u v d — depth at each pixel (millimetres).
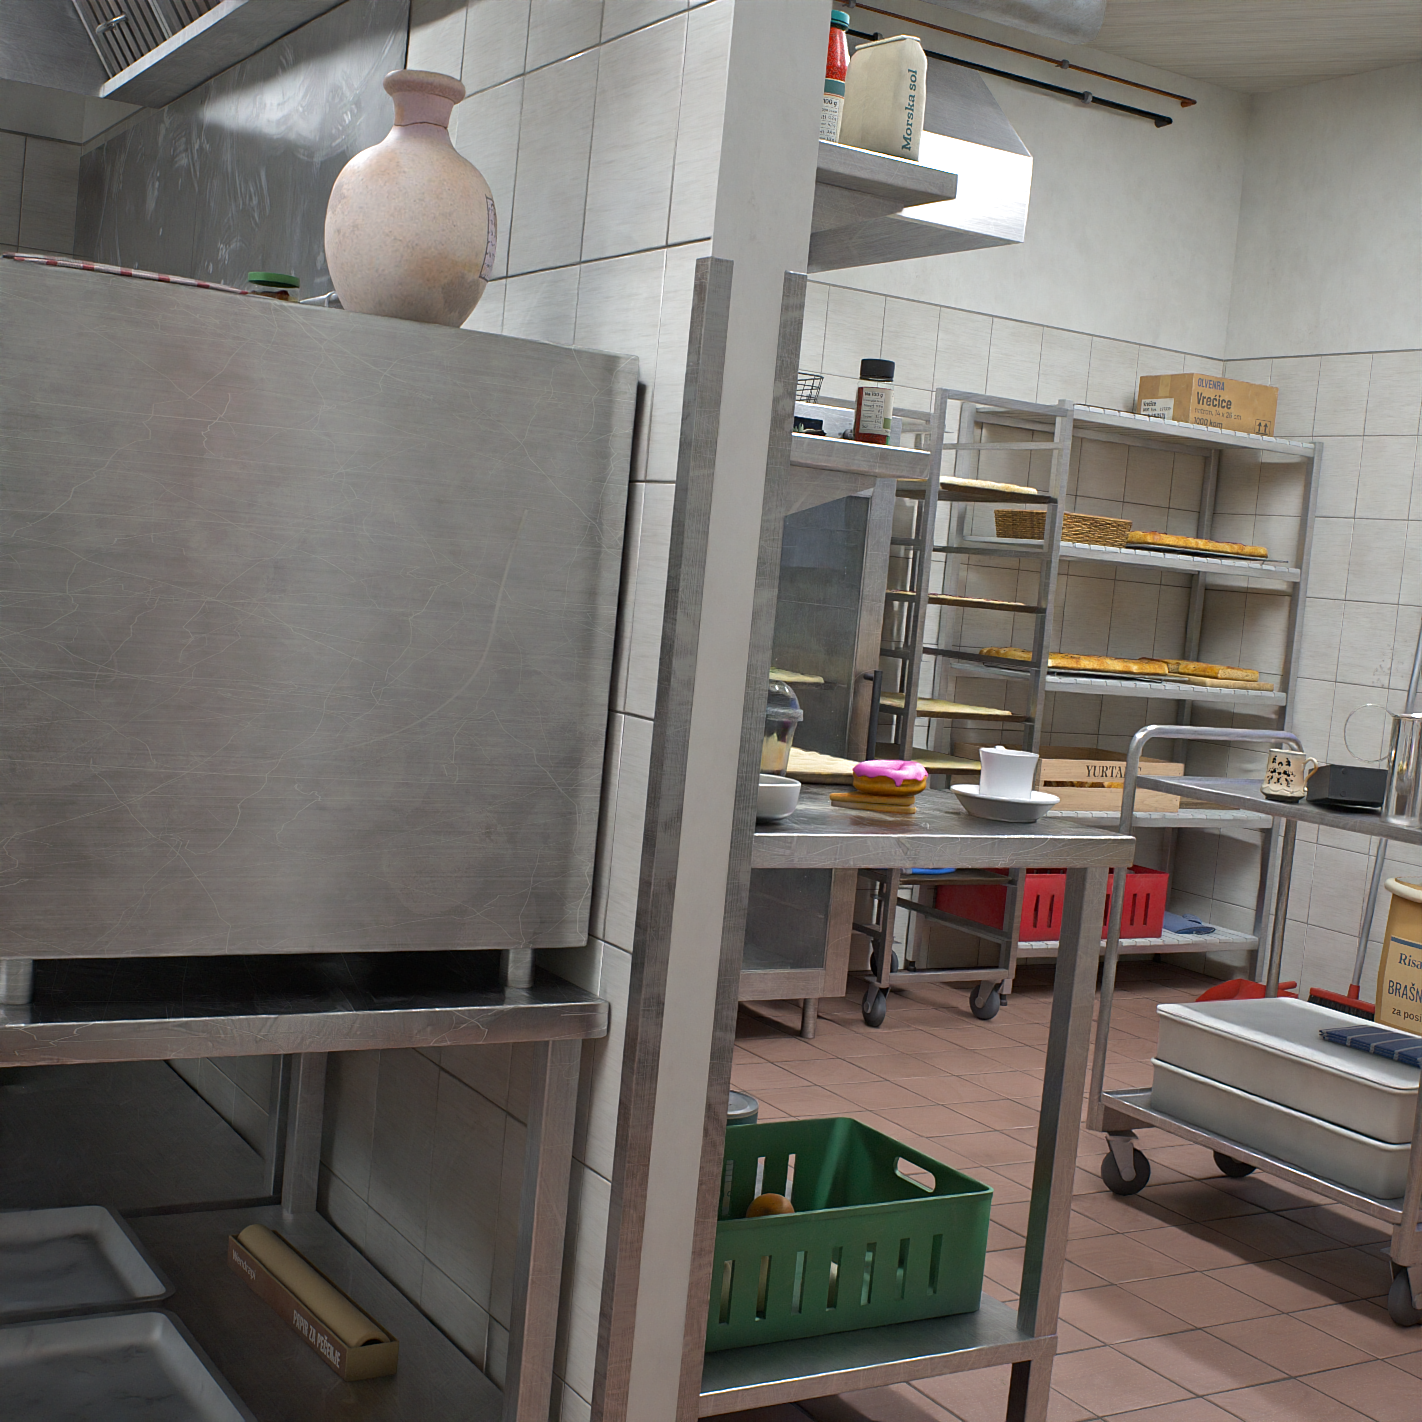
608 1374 2078
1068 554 5530
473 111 2534
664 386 2066
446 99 2155
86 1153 2943
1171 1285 3388
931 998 5602
